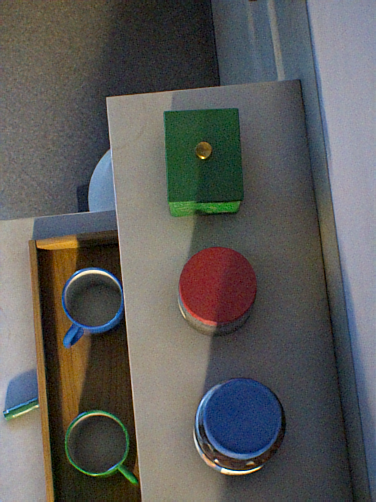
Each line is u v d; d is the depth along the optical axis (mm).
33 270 1623
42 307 1635
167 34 2653
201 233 1215
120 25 2658
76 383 1613
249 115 1243
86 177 2581
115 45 2648
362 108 909
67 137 2601
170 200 1160
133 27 2657
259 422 1008
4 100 2620
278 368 1184
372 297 945
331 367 1185
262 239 1214
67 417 1603
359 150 940
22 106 2616
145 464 1164
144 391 1180
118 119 1242
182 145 1173
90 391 1610
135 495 1580
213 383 1181
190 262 1128
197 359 1187
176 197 1161
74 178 2580
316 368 1184
